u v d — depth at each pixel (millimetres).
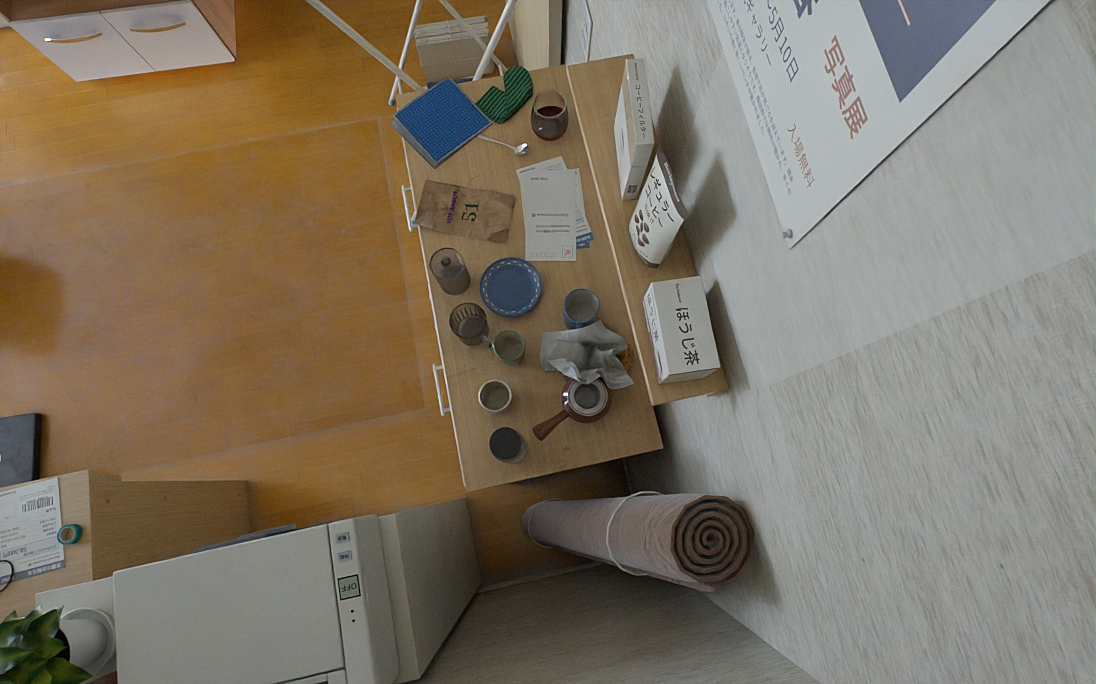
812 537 646
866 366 475
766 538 792
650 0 803
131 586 917
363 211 2262
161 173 2289
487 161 1375
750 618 944
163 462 2038
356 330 2154
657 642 1000
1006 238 319
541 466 1216
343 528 940
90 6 2049
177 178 2285
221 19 2270
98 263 2201
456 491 2027
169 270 2198
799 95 483
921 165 370
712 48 639
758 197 604
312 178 2292
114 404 2082
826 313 519
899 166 390
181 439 2056
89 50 2181
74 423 2065
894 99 377
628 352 1247
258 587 919
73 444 2048
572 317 1283
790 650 791
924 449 425
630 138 765
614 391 1254
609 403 1188
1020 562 357
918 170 373
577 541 1271
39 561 1284
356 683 889
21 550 1289
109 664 1022
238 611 911
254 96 2372
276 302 2175
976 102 320
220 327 2150
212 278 2193
